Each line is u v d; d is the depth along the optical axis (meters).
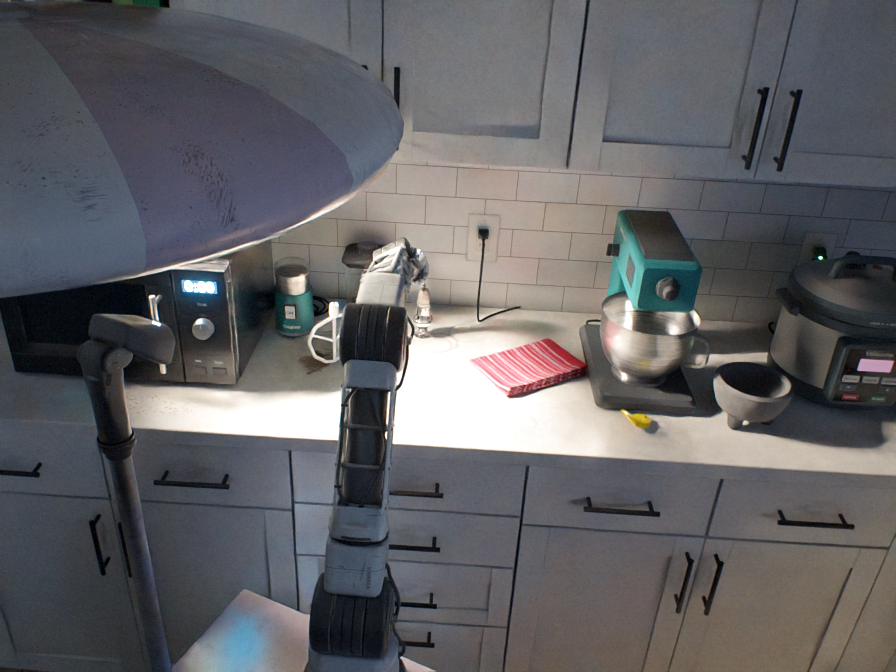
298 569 1.835
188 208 0.443
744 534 1.723
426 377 1.844
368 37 1.526
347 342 1.287
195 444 1.646
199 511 1.760
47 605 1.944
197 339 1.699
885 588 1.787
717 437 1.691
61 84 0.478
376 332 1.286
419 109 1.597
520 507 1.714
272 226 0.487
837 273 1.747
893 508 1.670
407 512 1.736
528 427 1.690
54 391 1.729
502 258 2.090
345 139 0.540
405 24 1.512
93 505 1.764
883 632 1.857
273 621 1.590
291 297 1.910
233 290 1.681
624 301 1.853
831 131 1.583
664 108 1.575
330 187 0.514
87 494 1.749
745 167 1.579
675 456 1.627
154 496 1.743
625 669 1.965
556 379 1.842
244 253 1.750
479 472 1.672
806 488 1.654
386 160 0.587
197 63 0.543
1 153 0.421
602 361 1.876
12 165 0.417
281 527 1.773
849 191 1.963
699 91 1.556
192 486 1.670
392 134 0.604
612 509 1.657
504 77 1.559
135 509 1.207
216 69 0.542
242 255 1.735
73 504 1.765
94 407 1.104
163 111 0.478
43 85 0.474
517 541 1.790
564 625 1.899
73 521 1.801
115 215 0.422
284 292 1.912
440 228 2.056
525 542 1.763
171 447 1.674
